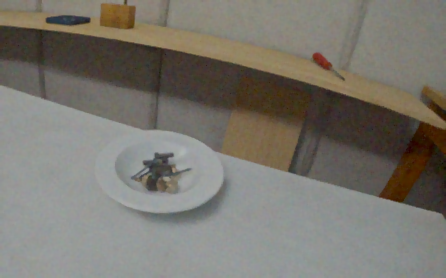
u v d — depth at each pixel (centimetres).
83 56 101.2
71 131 45.3
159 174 36.3
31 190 31.1
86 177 36.1
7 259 21.7
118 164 35.4
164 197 31.0
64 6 92.4
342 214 39.0
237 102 90.4
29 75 113.6
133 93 103.6
